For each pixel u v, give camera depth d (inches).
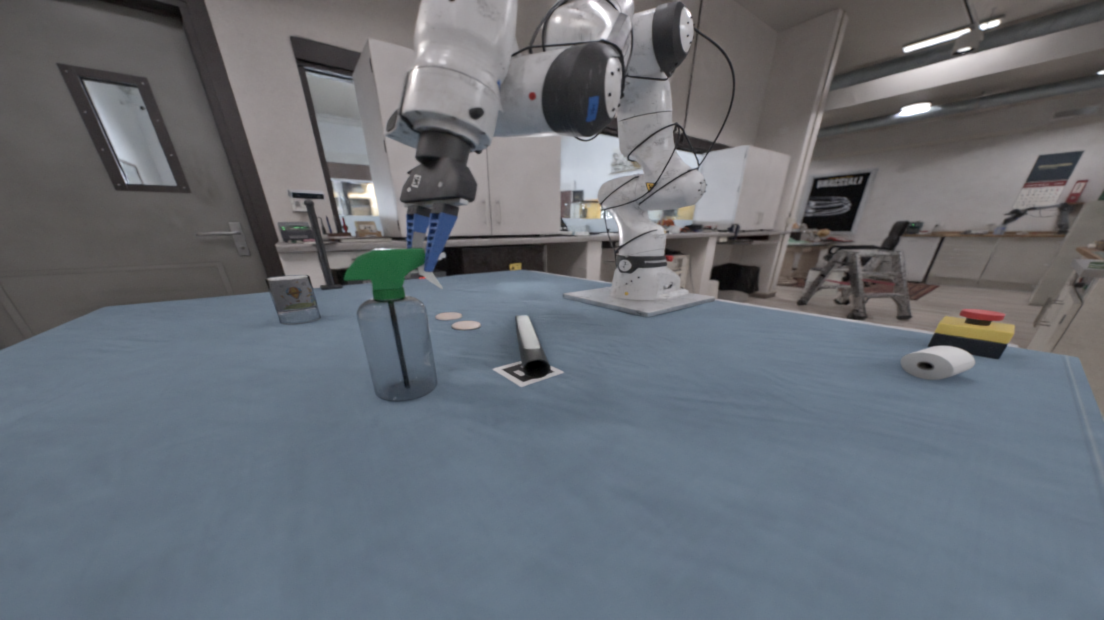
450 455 11.17
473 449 11.46
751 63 125.38
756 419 13.08
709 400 14.56
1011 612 6.48
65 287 52.31
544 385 16.11
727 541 8.01
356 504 9.20
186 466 10.77
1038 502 9.04
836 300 141.91
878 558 7.56
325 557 7.71
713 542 7.99
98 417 13.70
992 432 12.11
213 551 7.89
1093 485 9.61
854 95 159.10
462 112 11.56
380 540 8.12
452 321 27.61
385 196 62.07
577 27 16.69
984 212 179.00
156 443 11.96
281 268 64.02
